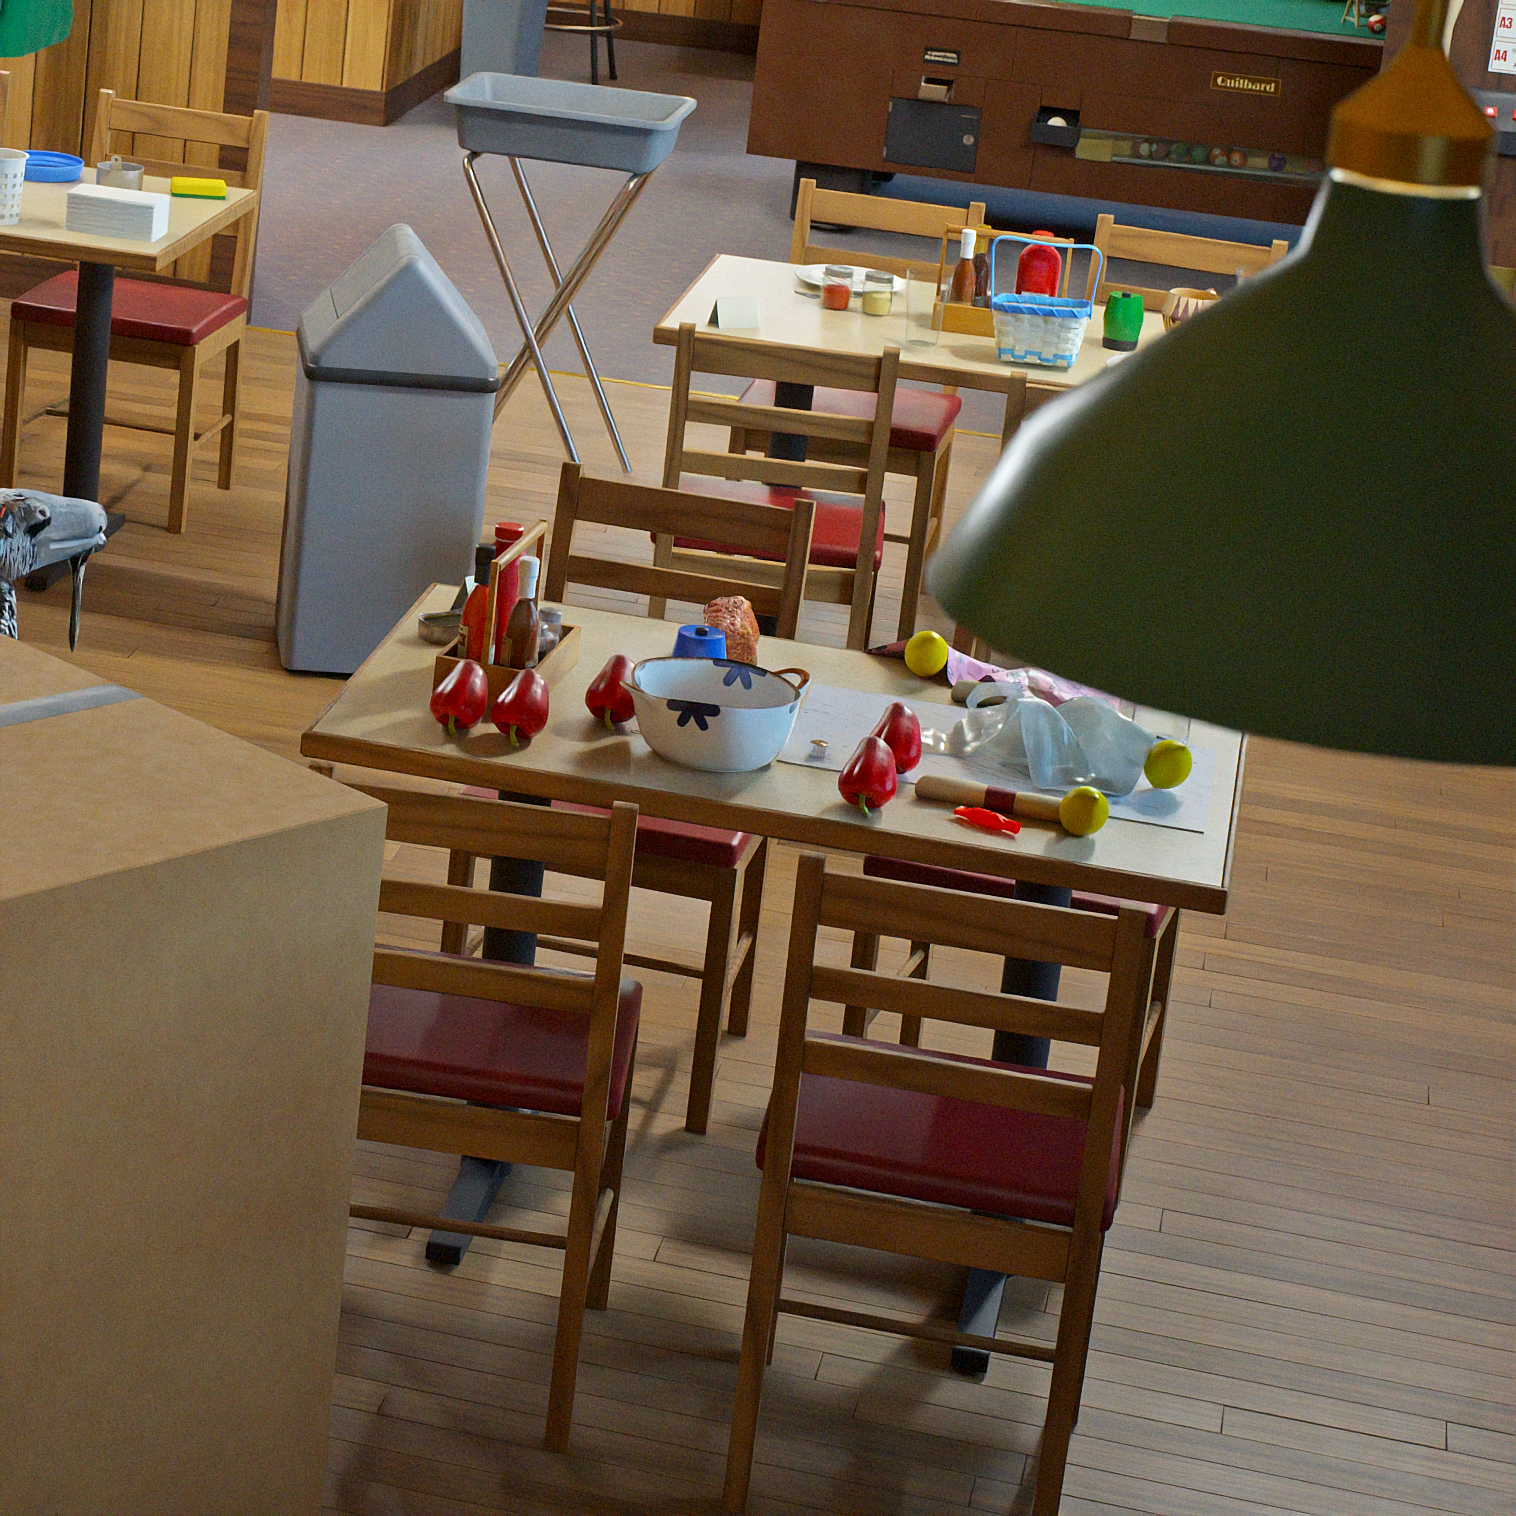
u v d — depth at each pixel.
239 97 10.661
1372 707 1.402
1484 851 7.581
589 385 10.540
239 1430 4.727
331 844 4.591
